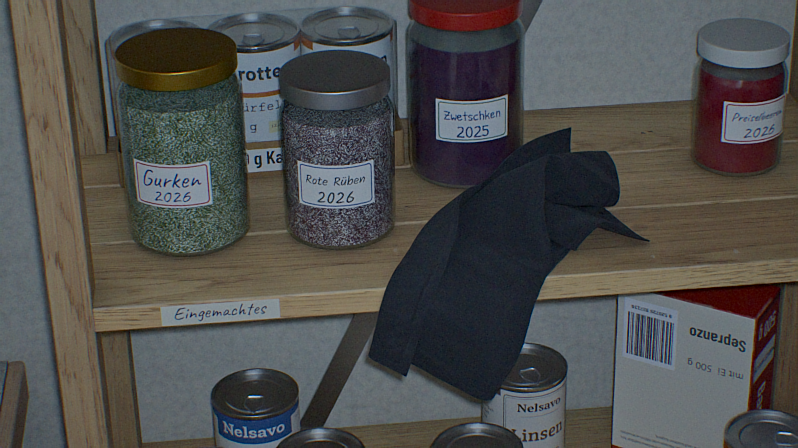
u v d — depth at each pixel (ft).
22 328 5.244
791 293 5.316
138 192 4.264
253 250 4.351
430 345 4.240
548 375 5.108
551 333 5.454
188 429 5.474
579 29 4.989
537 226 4.261
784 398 5.495
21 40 3.782
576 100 5.091
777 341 5.414
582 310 5.427
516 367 5.149
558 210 4.321
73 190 3.960
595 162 4.449
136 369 5.353
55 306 4.093
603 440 5.414
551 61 5.025
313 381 5.442
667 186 4.614
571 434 5.445
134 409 5.259
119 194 4.636
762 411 4.902
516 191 4.329
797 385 5.477
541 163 4.311
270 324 5.330
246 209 4.405
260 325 5.328
